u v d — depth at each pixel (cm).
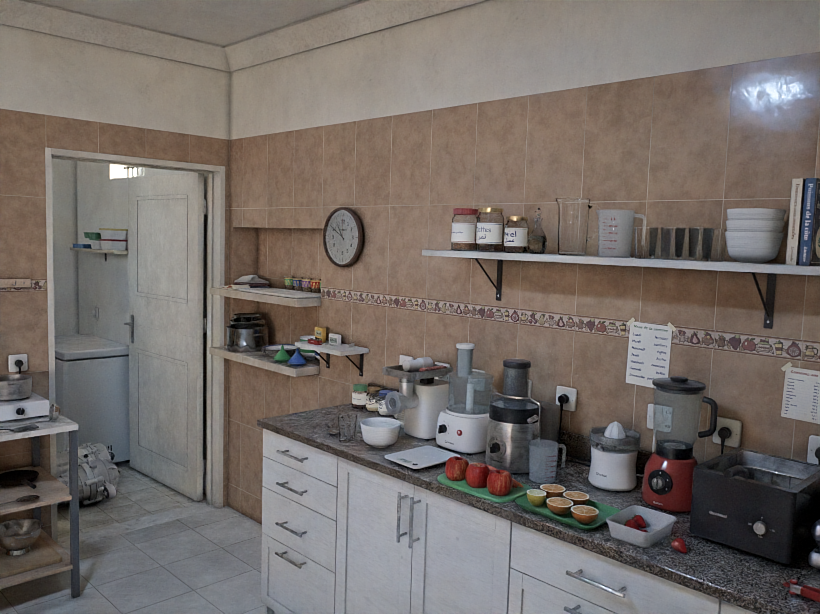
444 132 298.6
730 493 179.7
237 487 430.8
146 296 475.6
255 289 402.7
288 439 285.6
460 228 272.4
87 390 485.6
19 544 321.8
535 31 264.1
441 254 269.8
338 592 266.7
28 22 338.4
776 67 205.9
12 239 343.8
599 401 251.9
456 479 223.2
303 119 367.7
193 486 445.8
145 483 475.1
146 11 342.2
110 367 495.1
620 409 246.2
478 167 286.4
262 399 406.8
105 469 435.8
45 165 351.1
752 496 175.9
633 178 239.0
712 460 193.2
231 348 405.9
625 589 180.8
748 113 211.9
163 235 456.9
